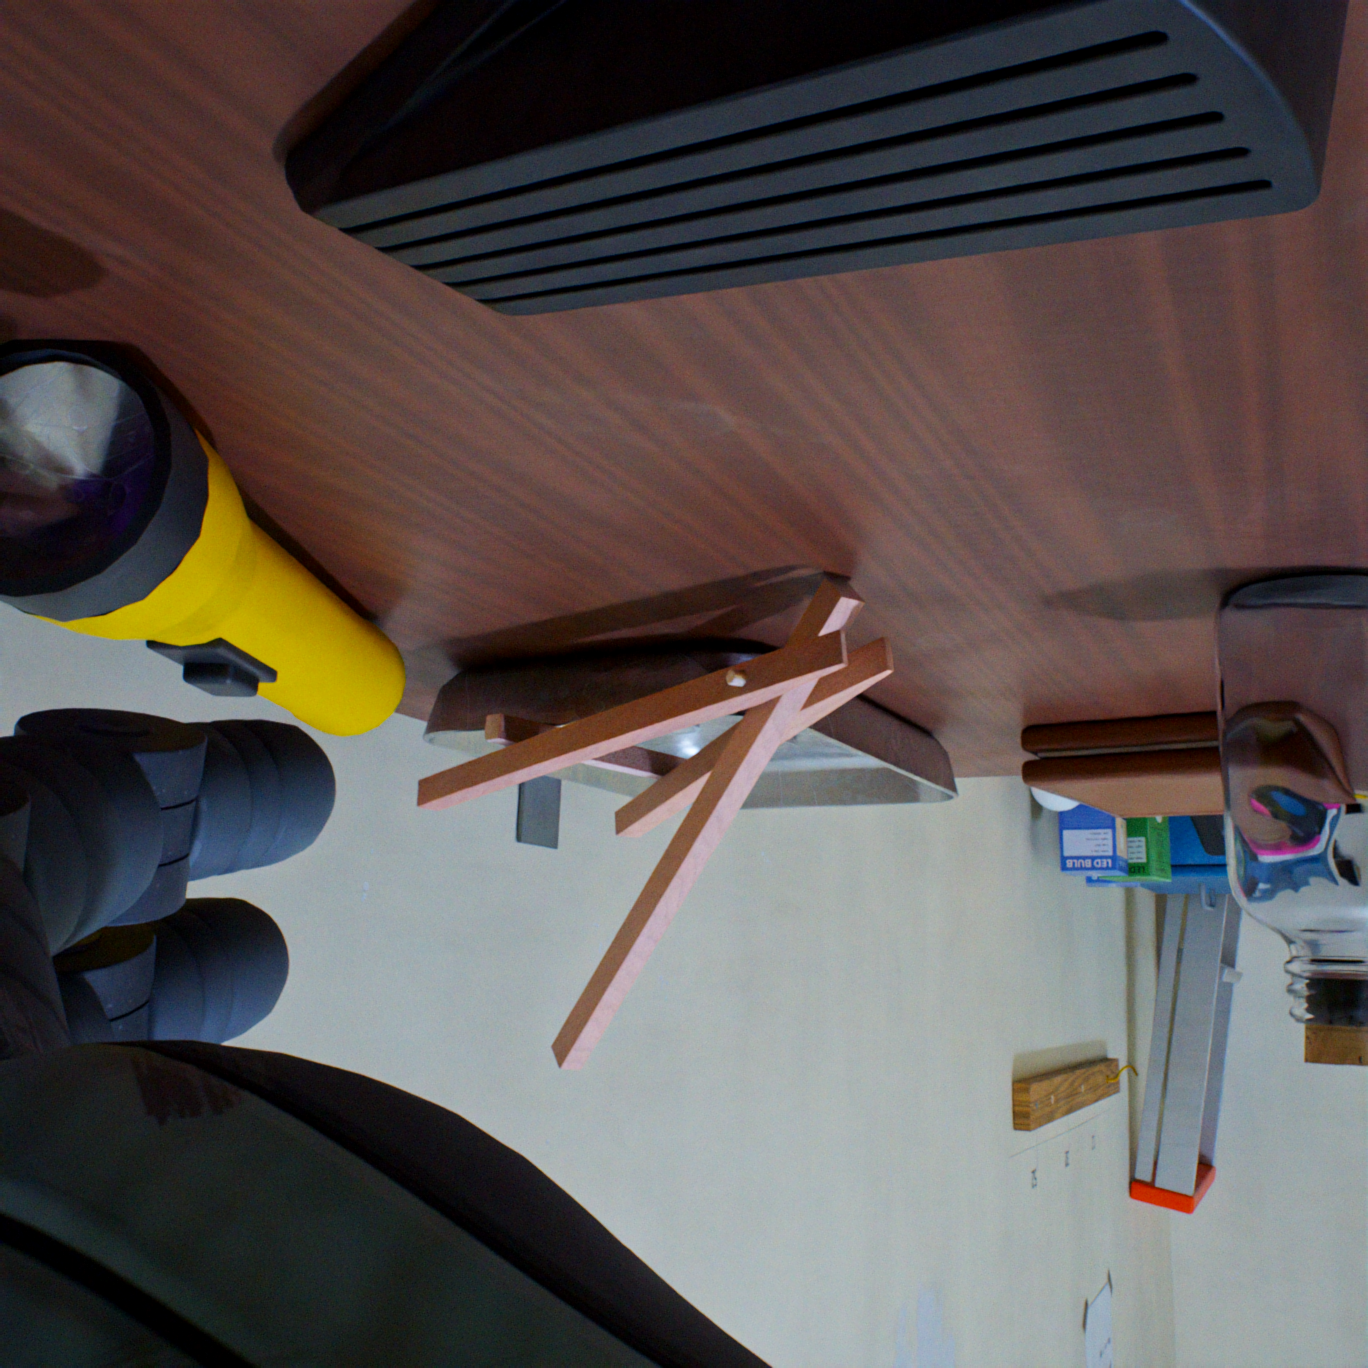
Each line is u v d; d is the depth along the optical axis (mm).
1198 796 460
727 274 132
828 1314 844
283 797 142
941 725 450
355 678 303
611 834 629
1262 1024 2466
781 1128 794
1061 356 184
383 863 475
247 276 170
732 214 117
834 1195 868
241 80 132
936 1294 1063
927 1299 1038
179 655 242
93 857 112
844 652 274
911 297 170
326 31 125
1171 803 482
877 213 112
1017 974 1419
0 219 159
